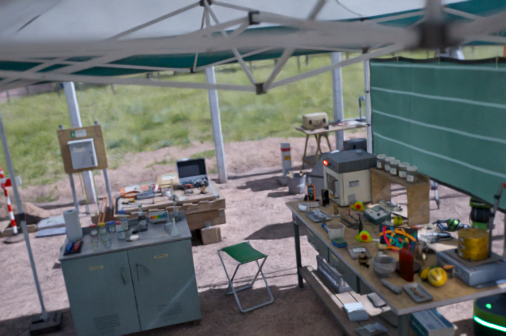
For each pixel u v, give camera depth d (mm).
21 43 607
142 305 3770
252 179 8011
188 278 3803
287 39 679
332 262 3347
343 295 3770
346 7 3931
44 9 3181
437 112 3275
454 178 3225
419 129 3503
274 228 5827
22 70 3705
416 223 3424
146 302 3772
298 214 3884
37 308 4493
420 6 3344
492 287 2544
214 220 5548
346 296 3751
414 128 3568
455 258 2706
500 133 2744
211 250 5381
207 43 656
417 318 3174
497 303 3365
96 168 6899
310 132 7270
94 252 3592
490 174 2866
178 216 4160
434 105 3291
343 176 3864
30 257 3991
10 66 3679
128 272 3685
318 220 3709
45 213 7145
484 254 2623
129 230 3970
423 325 3093
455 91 3073
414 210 3396
